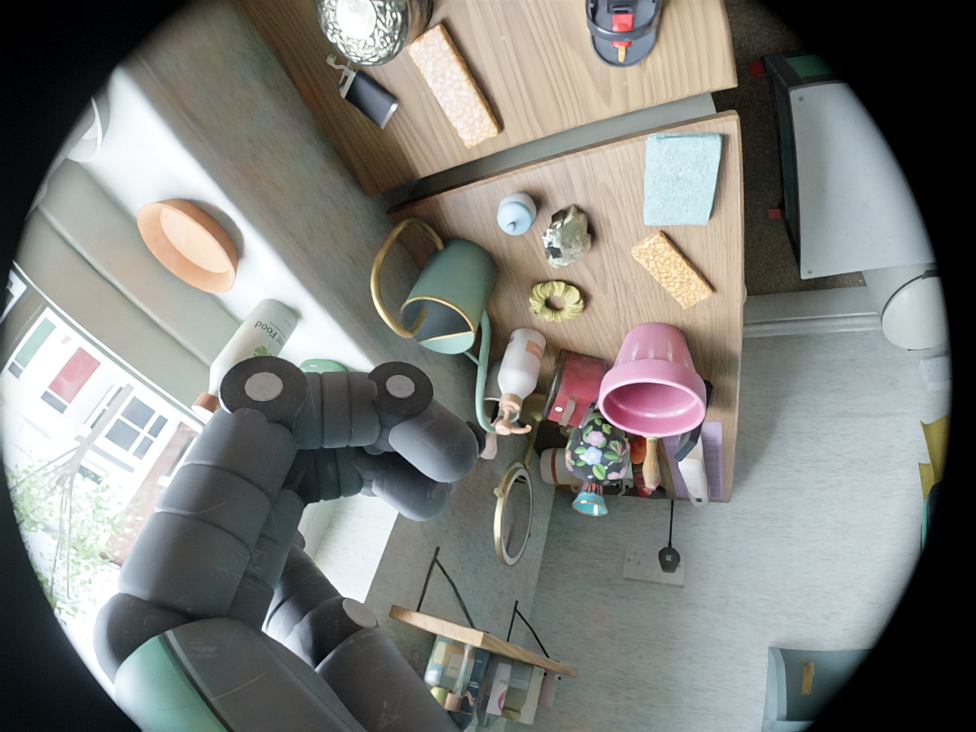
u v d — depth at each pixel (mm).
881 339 1061
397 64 404
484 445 123
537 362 662
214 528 81
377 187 538
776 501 962
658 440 850
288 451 103
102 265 402
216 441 92
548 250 513
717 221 453
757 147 976
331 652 106
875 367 1027
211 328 515
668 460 896
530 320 674
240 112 416
